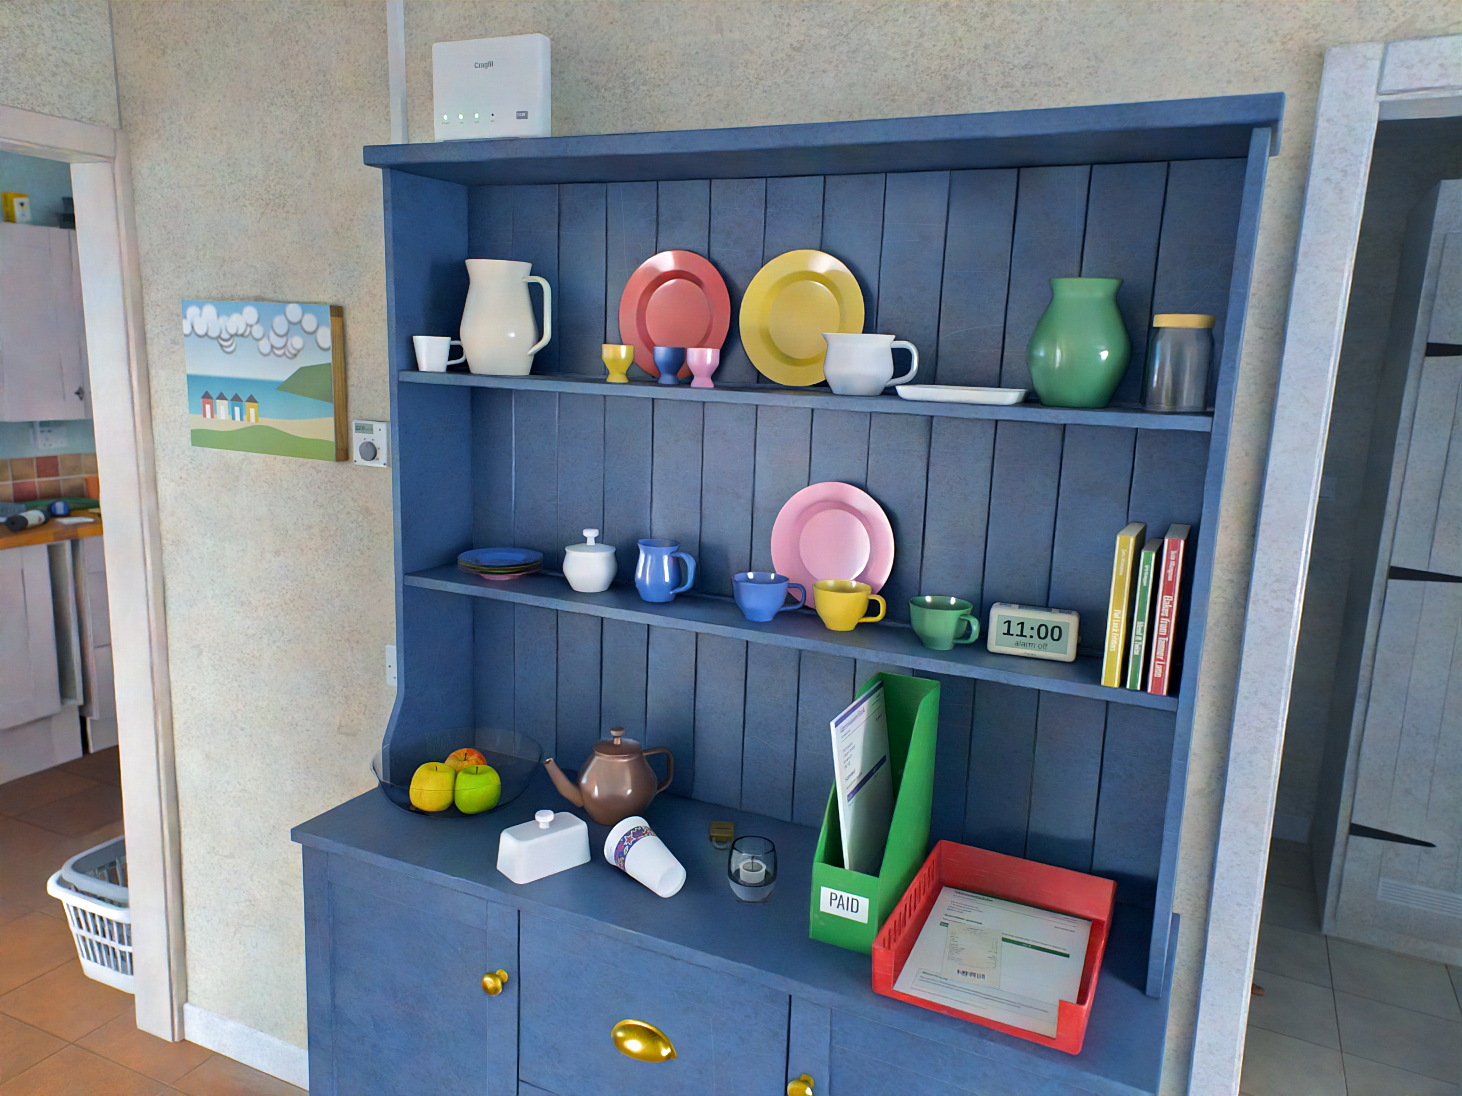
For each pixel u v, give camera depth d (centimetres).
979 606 159.8
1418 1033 285.6
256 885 246.2
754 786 181.6
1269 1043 277.9
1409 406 300.5
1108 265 144.8
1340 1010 293.5
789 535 169.2
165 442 235.7
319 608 223.9
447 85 166.4
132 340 230.8
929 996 132.6
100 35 219.7
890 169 153.1
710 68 168.2
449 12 187.1
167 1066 254.6
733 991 141.2
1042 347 136.2
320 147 204.1
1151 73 142.1
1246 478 144.7
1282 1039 279.8
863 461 164.0
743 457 172.7
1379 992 302.8
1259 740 147.9
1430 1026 288.9
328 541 219.7
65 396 439.9
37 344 428.8
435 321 184.1
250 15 206.1
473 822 175.7
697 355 158.4
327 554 220.5
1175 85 141.2
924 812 157.5
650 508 181.8
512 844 157.1
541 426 188.7
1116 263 144.4
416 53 191.4
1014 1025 127.8
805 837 174.5
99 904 271.9
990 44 150.0
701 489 177.2
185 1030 263.0
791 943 143.8
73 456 470.2
